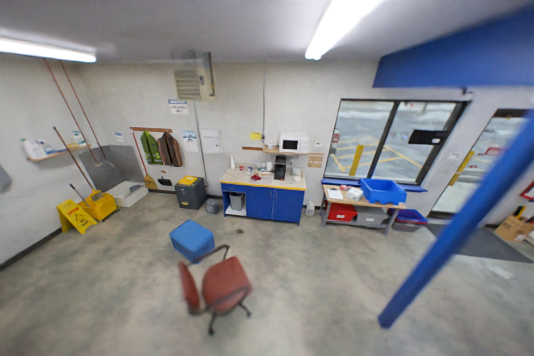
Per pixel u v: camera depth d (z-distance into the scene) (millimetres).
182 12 977
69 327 1781
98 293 2076
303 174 3115
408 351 1642
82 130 3121
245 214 3229
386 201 2560
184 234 2530
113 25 1197
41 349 1631
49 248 2644
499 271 2378
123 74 2868
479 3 840
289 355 1610
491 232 3028
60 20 1116
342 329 1788
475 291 2138
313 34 1349
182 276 1448
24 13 1013
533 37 838
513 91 2177
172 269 2358
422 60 1522
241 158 3270
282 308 1953
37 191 2602
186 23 1145
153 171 3780
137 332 1750
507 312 1939
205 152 3164
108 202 3206
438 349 1657
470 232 1100
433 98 2345
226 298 1453
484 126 2404
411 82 1635
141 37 1481
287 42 1592
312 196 3423
